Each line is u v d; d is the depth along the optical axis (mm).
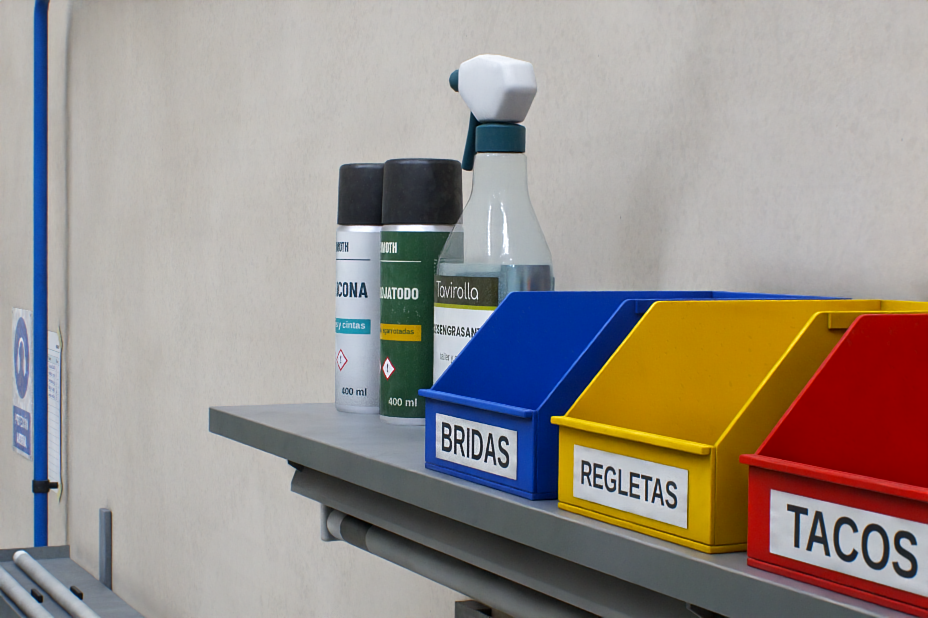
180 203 2479
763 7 1166
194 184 2413
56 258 3263
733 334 979
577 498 920
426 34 1679
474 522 1013
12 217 3672
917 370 808
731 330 978
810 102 1119
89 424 3021
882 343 799
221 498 2309
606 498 891
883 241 1053
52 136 3289
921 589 667
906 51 1032
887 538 686
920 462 811
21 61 3569
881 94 1054
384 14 1776
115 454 2849
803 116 1126
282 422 1376
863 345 795
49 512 3345
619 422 951
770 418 815
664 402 962
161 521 2589
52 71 3285
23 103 3551
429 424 1097
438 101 1654
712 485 804
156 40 2592
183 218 2465
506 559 1066
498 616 1545
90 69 2993
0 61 3791
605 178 1363
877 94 1057
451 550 1136
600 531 877
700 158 1239
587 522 895
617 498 880
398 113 1744
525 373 1128
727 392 978
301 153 2009
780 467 744
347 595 1886
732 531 809
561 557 916
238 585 2244
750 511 774
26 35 3518
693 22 1245
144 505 2680
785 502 748
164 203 2557
